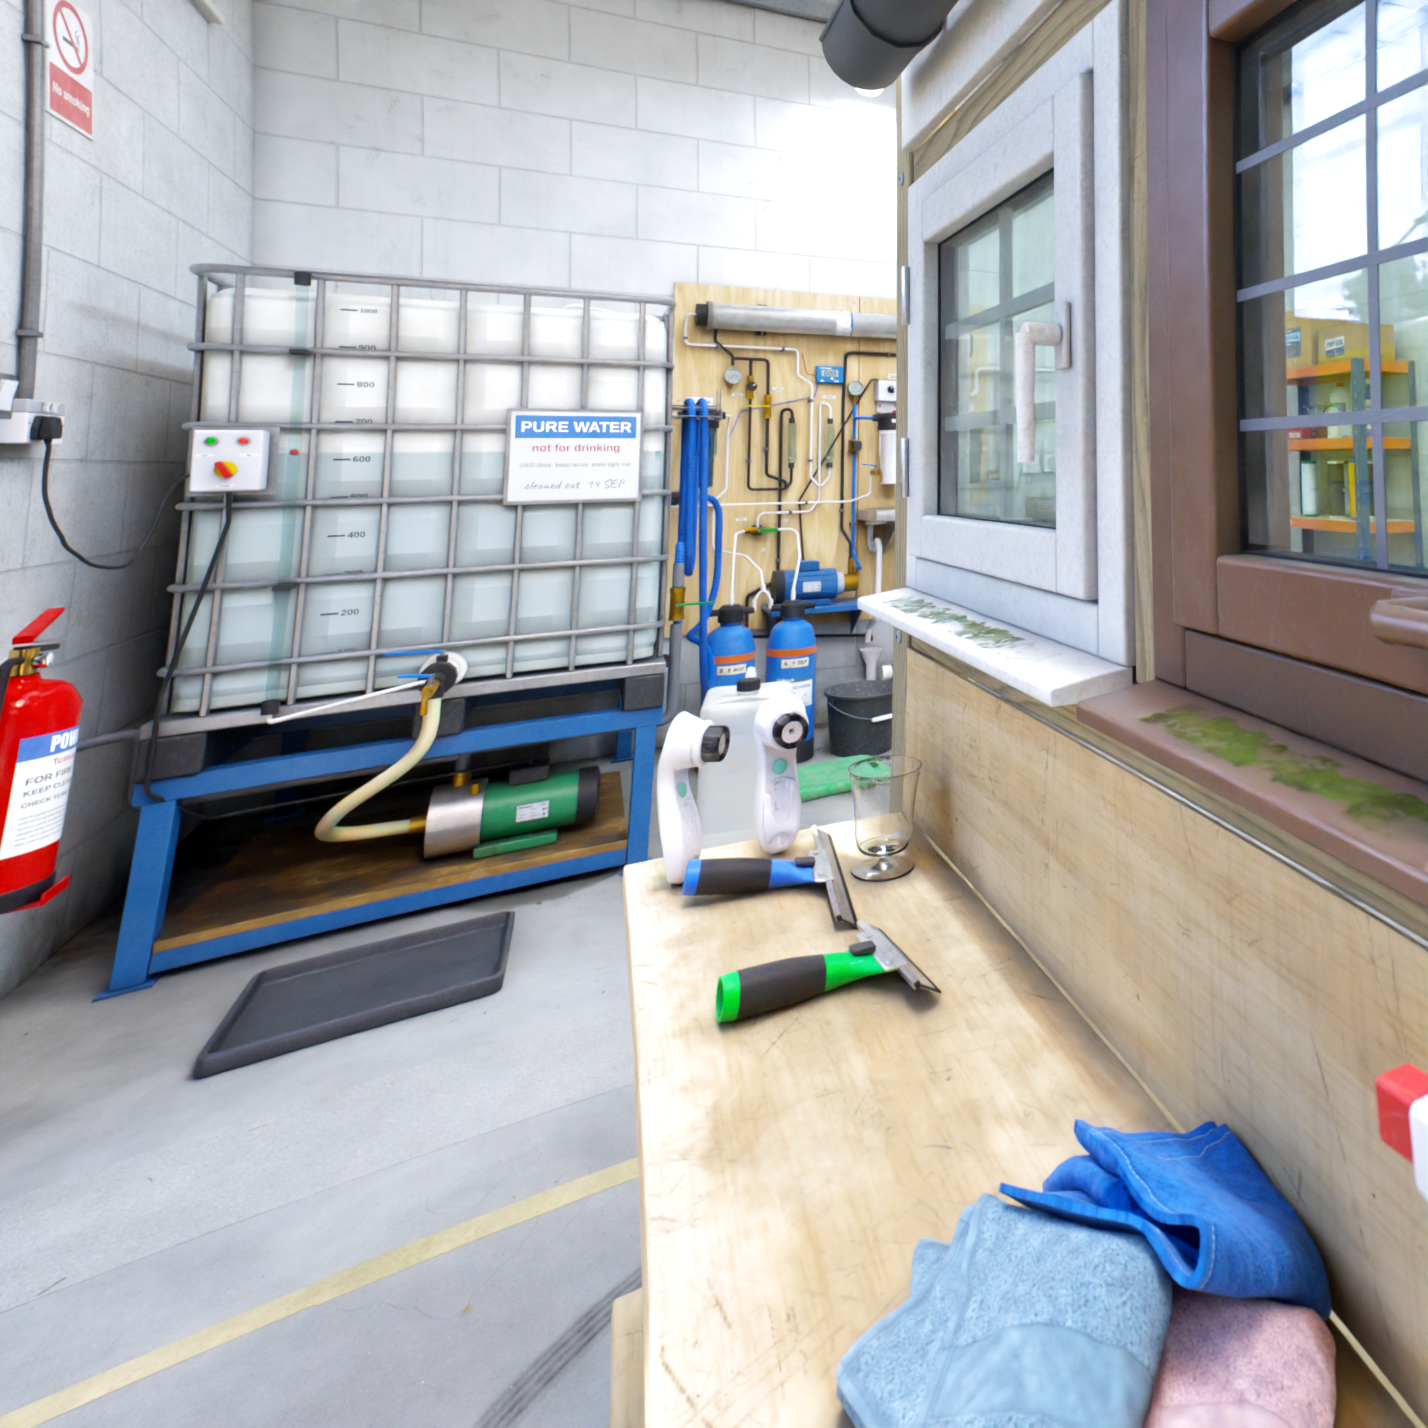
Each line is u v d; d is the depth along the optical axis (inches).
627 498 108.71
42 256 89.04
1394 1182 21.21
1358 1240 22.17
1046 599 36.30
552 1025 80.23
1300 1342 20.42
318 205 140.79
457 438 102.94
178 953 93.73
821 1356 21.99
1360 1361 21.92
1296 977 23.76
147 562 109.98
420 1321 56.08
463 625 102.79
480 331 105.03
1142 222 31.29
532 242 150.71
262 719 95.71
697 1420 20.98
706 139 162.30
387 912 99.34
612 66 157.27
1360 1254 22.13
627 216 156.41
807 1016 33.44
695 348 158.48
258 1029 83.48
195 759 93.89
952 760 45.43
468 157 148.26
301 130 140.80
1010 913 38.91
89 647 99.72
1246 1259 20.49
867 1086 29.88
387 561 100.62
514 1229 61.02
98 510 99.28
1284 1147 24.23
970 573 43.66
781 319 159.86
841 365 168.29
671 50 161.13
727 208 162.85
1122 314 31.86
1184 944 27.97
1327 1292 22.23
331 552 98.96
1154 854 29.44
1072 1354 19.19
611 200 155.63
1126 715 26.42
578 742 148.94
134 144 104.97
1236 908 25.83
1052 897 35.58
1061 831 35.05
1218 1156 24.82
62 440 88.54
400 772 94.61
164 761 93.14
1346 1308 22.55
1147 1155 22.43
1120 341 31.79
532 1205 62.56
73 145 93.95
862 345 170.10
